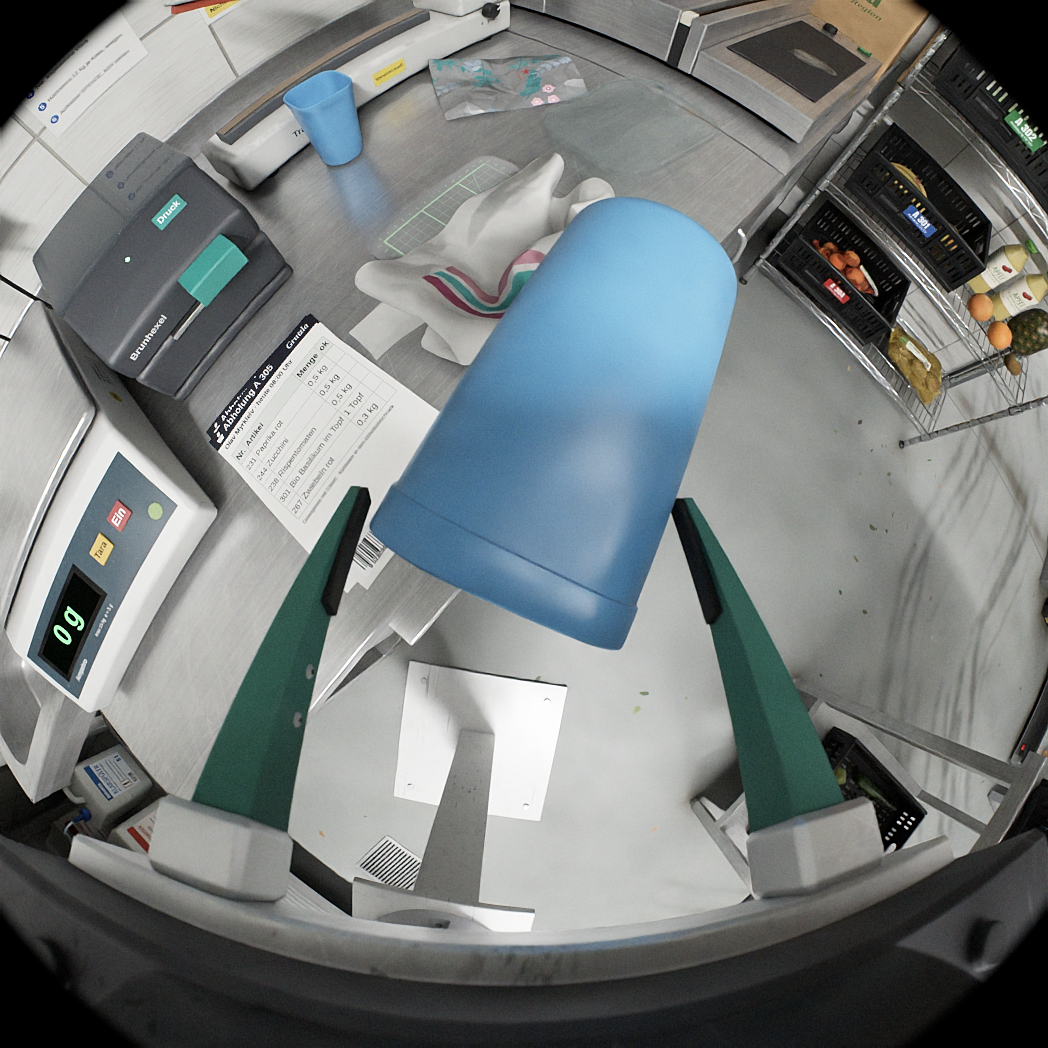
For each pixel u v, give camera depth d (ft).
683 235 0.277
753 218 2.744
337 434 1.152
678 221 0.276
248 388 1.157
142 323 0.817
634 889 3.867
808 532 4.153
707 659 4.054
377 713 3.972
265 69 1.112
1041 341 2.045
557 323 0.271
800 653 4.069
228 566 1.133
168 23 0.621
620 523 0.281
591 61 1.297
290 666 0.208
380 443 1.152
